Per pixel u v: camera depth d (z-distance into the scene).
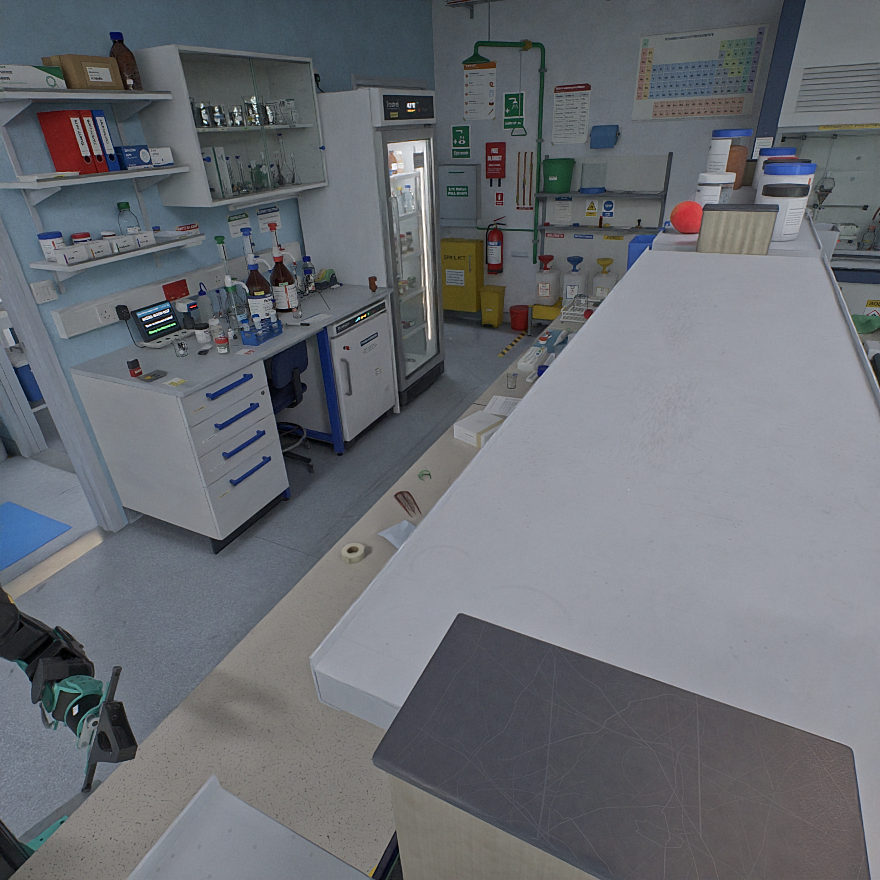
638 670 0.301
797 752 0.173
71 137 2.233
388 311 3.669
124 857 0.818
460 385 4.417
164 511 2.813
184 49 2.451
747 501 0.425
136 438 2.613
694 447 0.496
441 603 0.349
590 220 4.900
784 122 3.356
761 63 3.937
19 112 2.105
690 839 0.154
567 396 0.598
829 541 0.382
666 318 0.806
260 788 0.895
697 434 0.515
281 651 1.128
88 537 2.940
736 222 1.113
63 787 1.811
